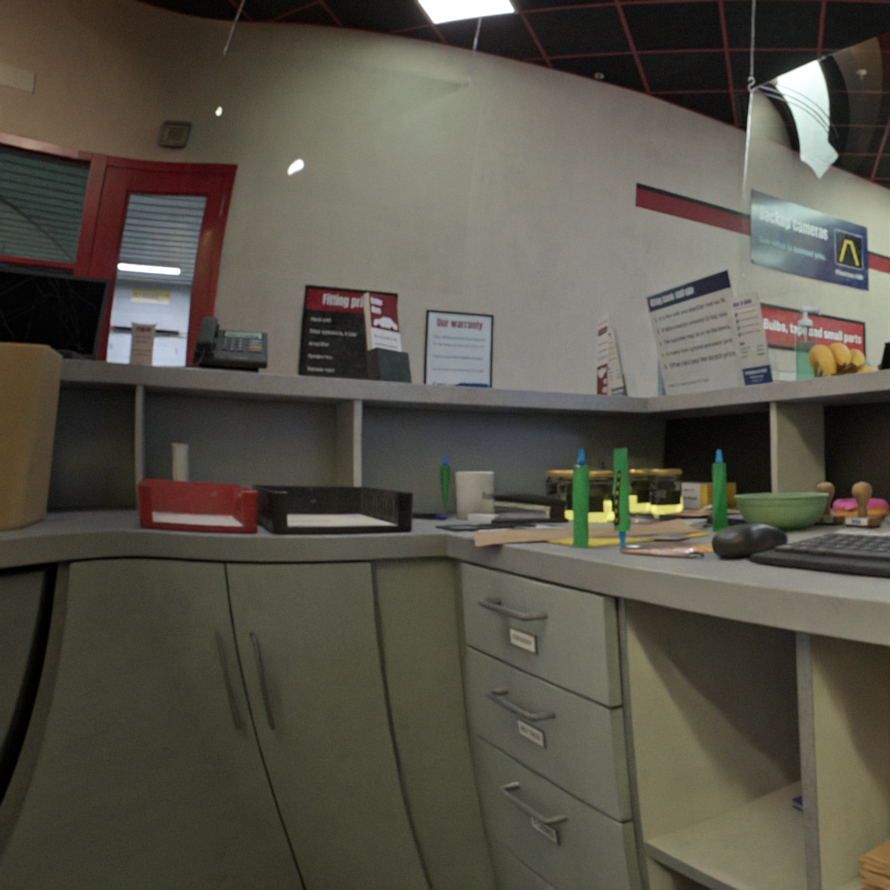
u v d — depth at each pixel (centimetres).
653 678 87.2
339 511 129.9
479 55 445.8
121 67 263.4
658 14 431.6
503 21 415.1
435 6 380.7
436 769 108.4
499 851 105.2
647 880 82.1
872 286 733.4
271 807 78.6
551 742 92.1
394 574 108.7
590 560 86.5
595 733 85.3
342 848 87.5
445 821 107.2
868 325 724.0
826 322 676.8
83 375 85.2
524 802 97.9
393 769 100.4
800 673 67.9
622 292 514.9
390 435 159.7
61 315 97.2
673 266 550.1
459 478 143.8
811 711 66.9
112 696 64.0
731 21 446.8
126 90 264.8
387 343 158.1
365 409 155.2
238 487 108.1
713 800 91.8
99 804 62.7
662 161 547.0
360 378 387.2
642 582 79.9
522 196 466.9
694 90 537.1
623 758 83.7
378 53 394.8
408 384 147.4
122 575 66.7
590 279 498.6
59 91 249.3
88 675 62.7
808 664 67.4
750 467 198.6
